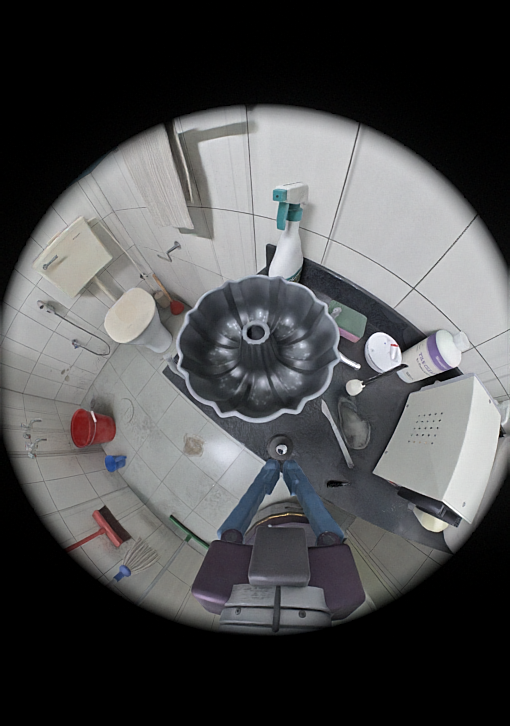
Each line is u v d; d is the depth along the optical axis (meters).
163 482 0.882
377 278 0.261
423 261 0.168
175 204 0.272
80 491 0.495
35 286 0.378
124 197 0.394
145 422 1.014
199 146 0.158
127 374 1.134
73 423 0.747
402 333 0.301
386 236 0.182
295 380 0.305
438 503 0.101
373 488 0.240
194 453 0.951
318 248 0.292
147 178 0.203
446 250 0.124
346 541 0.697
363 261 0.252
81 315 0.770
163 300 1.243
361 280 0.291
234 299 0.317
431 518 0.138
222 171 0.212
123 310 0.789
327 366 0.223
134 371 1.139
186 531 0.741
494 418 0.109
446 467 0.114
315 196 0.194
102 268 0.729
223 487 0.881
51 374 0.699
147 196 0.262
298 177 0.174
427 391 0.234
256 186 0.224
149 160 0.149
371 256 0.232
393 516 0.212
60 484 0.410
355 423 0.284
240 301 0.320
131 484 0.862
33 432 0.439
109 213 0.521
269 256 0.379
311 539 0.560
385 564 0.344
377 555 0.420
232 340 0.334
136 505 0.753
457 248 0.108
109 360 1.183
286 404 0.274
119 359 1.181
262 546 0.062
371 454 0.263
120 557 0.352
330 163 0.128
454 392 0.165
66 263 0.445
